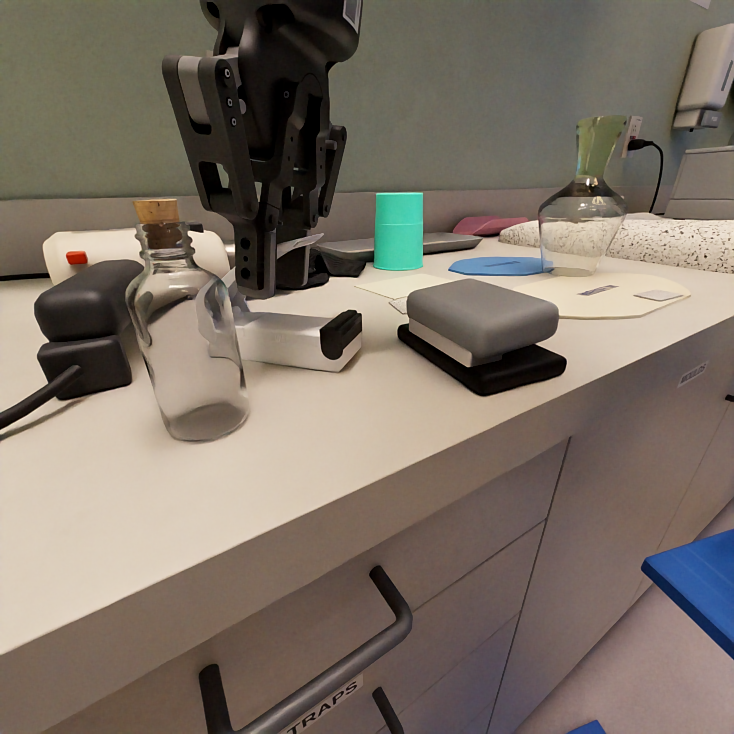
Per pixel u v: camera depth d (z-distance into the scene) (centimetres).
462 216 90.1
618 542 55.2
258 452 16.0
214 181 17.3
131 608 10.7
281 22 15.8
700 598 19.9
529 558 37.0
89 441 17.0
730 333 33.0
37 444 16.8
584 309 32.7
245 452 16.0
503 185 96.2
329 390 20.9
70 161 51.8
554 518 36.5
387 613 25.7
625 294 36.9
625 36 99.5
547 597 45.8
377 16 65.6
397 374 22.5
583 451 34.0
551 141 99.4
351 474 14.7
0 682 9.4
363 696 28.6
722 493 98.4
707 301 35.3
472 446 17.2
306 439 16.8
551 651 58.7
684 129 128.0
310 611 20.9
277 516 12.8
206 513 13.0
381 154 75.5
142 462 15.6
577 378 21.7
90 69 49.5
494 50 80.3
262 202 18.4
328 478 14.5
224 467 15.2
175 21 52.1
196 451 16.2
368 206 76.0
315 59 19.0
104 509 13.3
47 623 9.8
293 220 23.3
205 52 54.9
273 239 19.9
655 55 108.8
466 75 79.0
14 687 9.7
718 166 94.3
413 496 16.1
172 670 17.0
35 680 9.9
